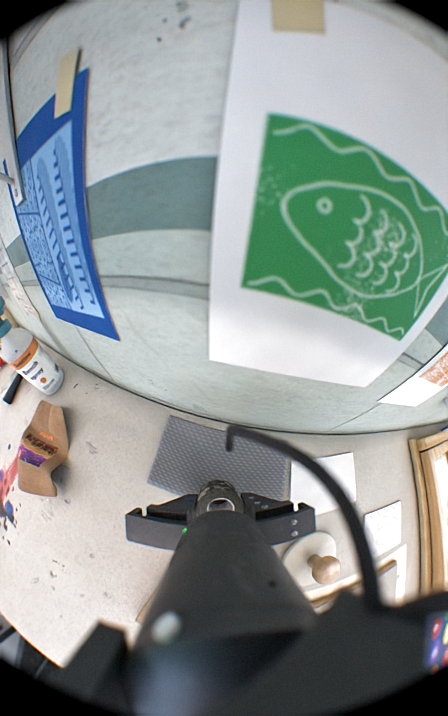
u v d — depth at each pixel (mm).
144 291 79
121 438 172
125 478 132
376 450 188
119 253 61
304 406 147
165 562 54
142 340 115
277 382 121
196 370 130
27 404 126
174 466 163
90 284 77
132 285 77
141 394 227
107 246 57
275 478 166
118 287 79
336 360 89
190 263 64
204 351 109
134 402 218
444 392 82
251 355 101
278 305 71
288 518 61
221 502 136
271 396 140
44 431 117
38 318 138
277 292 66
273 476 168
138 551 56
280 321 77
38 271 66
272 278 62
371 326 63
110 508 91
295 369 103
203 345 105
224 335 92
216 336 94
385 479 135
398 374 85
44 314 125
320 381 111
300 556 63
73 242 51
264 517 68
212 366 121
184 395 179
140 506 109
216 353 106
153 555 58
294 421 186
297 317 73
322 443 210
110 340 126
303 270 55
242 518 57
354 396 120
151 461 162
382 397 115
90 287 79
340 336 75
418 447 151
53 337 178
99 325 110
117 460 146
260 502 99
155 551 64
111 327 108
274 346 91
